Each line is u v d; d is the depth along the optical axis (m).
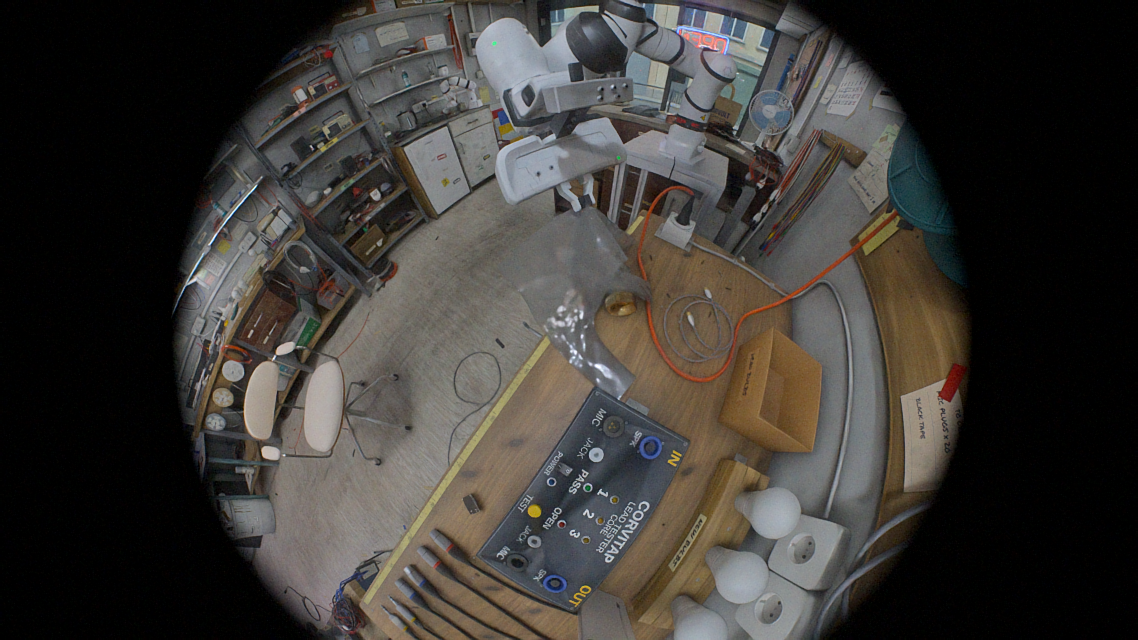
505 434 0.310
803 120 0.433
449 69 1.065
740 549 0.195
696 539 0.199
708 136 0.753
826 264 0.307
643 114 0.833
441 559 0.208
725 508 0.212
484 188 2.095
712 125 0.775
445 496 0.261
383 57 0.546
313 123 0.513
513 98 0.166
